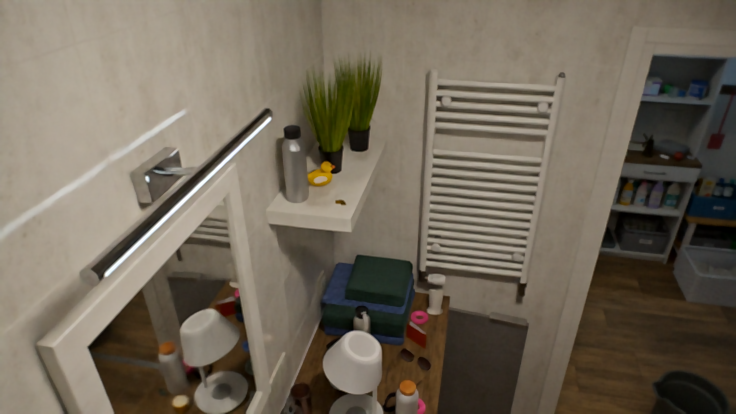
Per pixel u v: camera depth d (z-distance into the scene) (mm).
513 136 1896
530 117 1847
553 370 2420
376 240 2263
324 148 1640
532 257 2143
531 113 1839
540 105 1721
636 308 3584
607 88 1743
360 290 2066
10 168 638
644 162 3632
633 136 3902
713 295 3574
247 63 1268
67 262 748
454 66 1811
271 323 1625
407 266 2212
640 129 3865
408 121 1950
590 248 2052
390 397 1847
